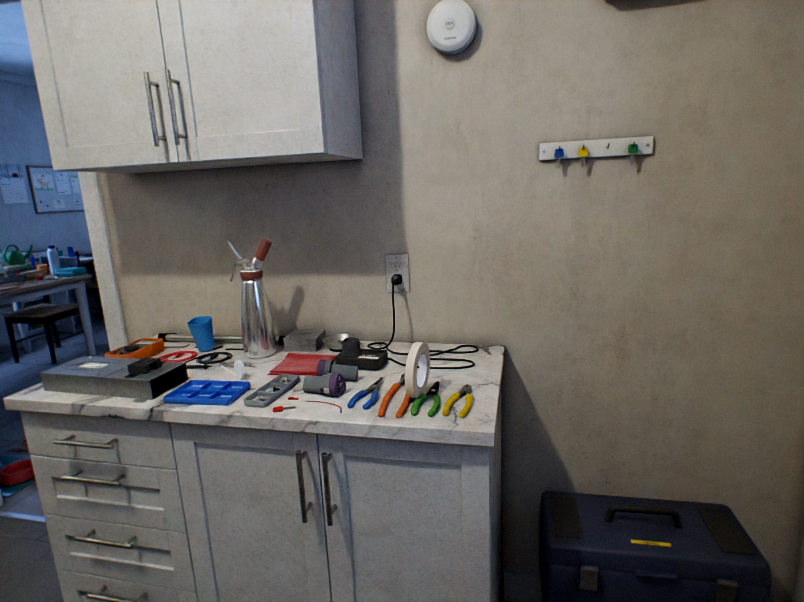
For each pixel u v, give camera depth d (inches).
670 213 51.68
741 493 56.48
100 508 51.31
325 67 46.75
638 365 55.92
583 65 50.47
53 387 50.58
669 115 49.71
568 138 52.32
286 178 60.60
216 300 66.82
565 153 52.31
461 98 53.88
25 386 154.10
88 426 49.10
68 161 53.52
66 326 216.37
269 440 44.43
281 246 62.81
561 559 48.45
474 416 41.00
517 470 62.24
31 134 216.65
